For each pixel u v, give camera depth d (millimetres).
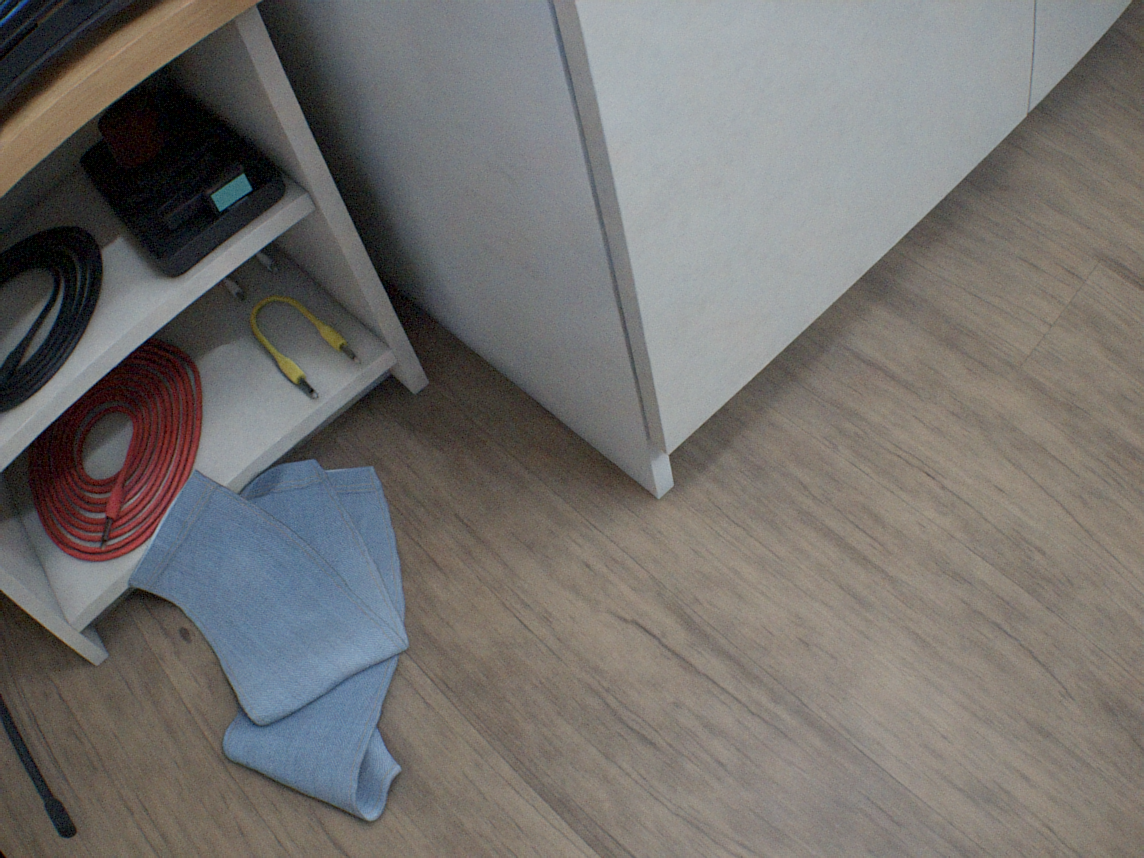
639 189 510
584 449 820
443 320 918
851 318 849
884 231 753
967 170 813
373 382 900
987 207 901
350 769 649
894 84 636
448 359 908
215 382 855
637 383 657
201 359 877
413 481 833
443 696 711
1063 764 581
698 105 503
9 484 837
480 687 710
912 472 748
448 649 734
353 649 709
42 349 653
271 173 698
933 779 602
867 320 845
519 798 654
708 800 629
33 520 803
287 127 637
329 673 700
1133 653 614
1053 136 950
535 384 827
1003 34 722
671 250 562
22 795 701
